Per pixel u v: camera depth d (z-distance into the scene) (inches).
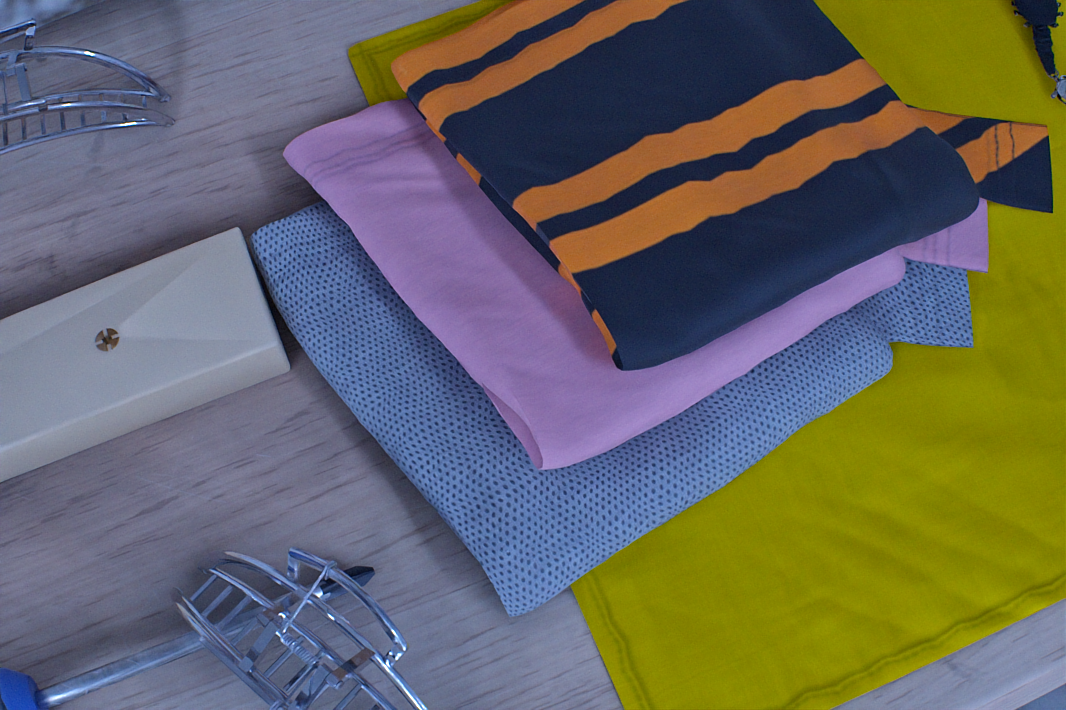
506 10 19.28
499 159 17.61
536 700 15.77
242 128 19.44
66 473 17.27
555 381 16.17
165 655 15.67
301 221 17.96
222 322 17.20
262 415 17.49
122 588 16.57
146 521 16.94
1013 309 17.58
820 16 19.23
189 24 20.36
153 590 16.55
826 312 16.91
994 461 16.69
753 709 15.55
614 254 16.54
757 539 16.44
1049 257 17.88
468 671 15.96
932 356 17.35
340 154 18.42
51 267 18.62
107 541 16.85
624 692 15.73
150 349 17.09
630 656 15.91
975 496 16.51
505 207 17.63
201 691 15.97
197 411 17.56
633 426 16.14
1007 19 19.64
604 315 16.07
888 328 17.33
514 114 18.17
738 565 16.31
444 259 17.37
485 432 16.48
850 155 17.52
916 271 17.78
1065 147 18.60
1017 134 18.62
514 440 16.40
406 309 17.55
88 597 16.54
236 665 13.98
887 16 19.74
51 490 17.18
